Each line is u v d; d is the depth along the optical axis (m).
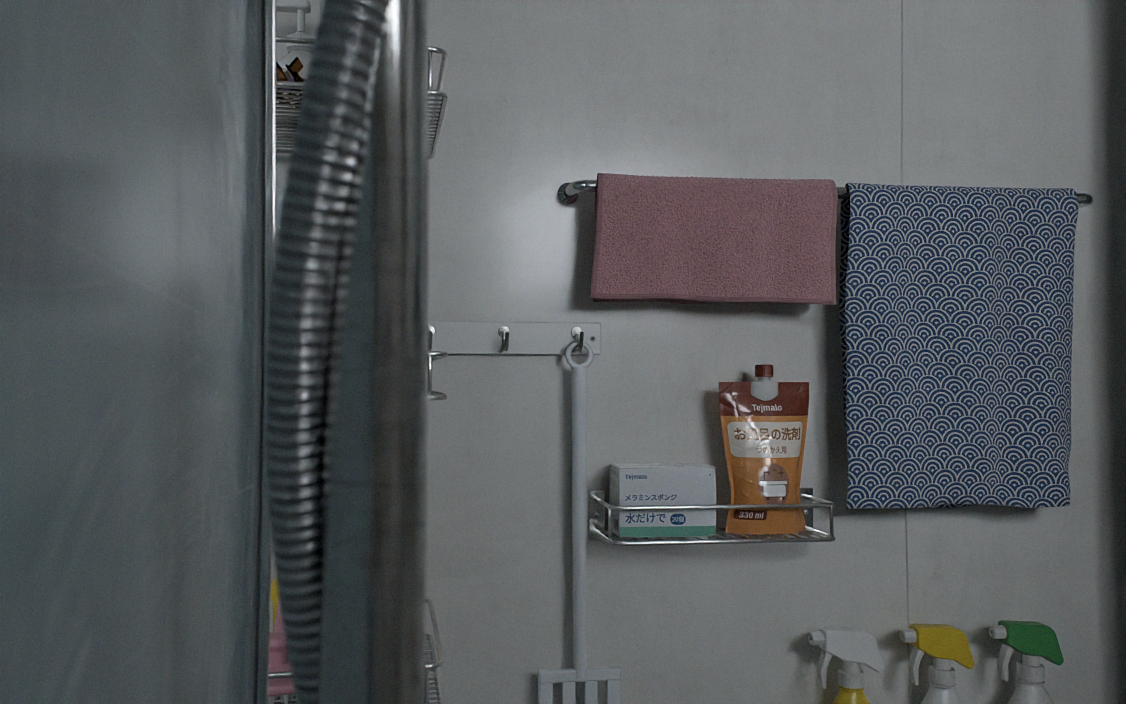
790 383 1.368
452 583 1.333
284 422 0.236
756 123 1.426
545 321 1.366
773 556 1.409
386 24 0.238
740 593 1.400
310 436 0.239
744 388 1.354
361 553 0.233
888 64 1.463
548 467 1.360
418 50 0.244
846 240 1.398
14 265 0.170
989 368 1.384
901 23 1.470
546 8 1.381
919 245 1.383
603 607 1.366
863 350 1.356
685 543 1.283
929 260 1.385
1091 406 1.498
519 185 1.366
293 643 0.249
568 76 1.383
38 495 0.183
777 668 1.405
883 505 1.355
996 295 1.391
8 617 0.169
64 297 0.196
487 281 1.354
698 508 1.288
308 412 0.238
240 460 0.432
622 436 1.379
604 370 1.378
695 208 1.322
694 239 1.323
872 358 1.355
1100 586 1.491
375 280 0.236
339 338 0.237
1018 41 1.498
